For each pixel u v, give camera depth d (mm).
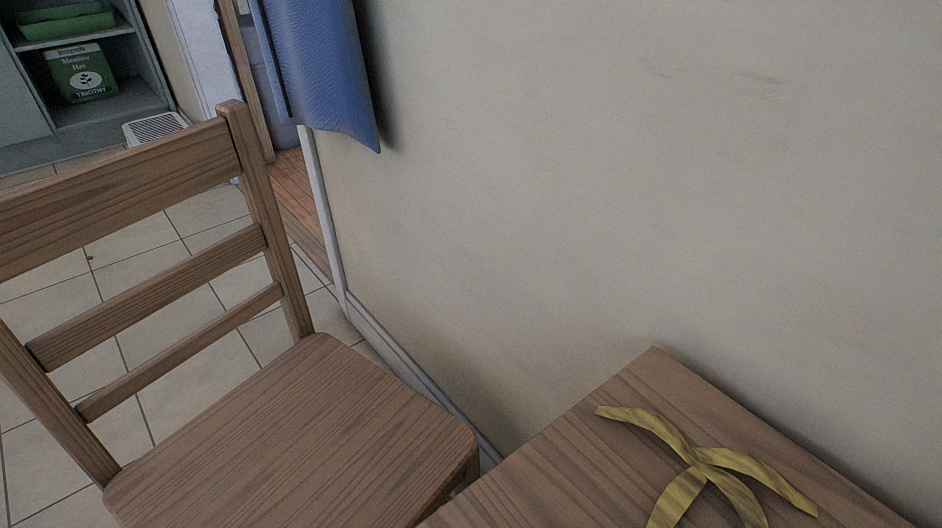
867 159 383
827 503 454
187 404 1440
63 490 1253
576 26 539
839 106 383
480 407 1153
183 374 1522
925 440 431
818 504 453
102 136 2619
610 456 491
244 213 2177
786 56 397
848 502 454
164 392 1473
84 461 756
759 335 515
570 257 697
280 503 759
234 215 2166
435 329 1176
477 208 831
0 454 1330
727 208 487
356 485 778
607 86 538
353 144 1119
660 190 539
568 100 588
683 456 482
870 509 449
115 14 2660
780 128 422
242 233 834
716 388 551
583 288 702
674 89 481
